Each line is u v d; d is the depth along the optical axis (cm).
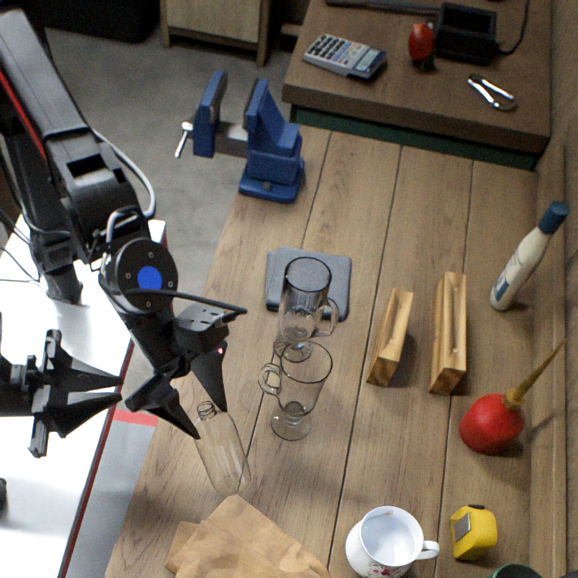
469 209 104.2
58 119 48.7
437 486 80.4
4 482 78.8
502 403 76.7
